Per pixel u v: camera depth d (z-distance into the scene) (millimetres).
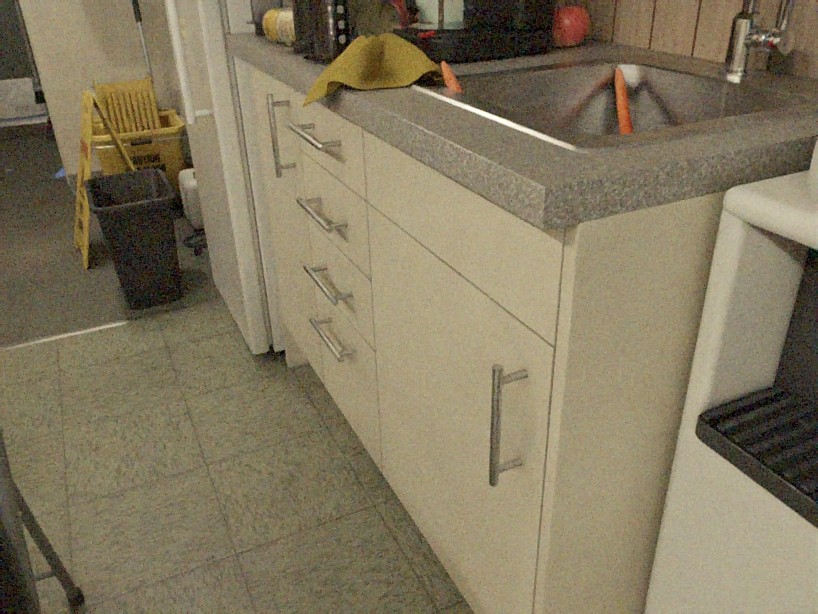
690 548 826
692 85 1042
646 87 1124
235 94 1711
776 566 711
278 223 1743
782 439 707
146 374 2033
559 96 1117
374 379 1318
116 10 3235
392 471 1346
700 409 767
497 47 1189
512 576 955
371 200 1118
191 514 1537
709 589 812
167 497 1586
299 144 1417
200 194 2259
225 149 1744
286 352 2020
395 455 1307
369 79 1030
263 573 1391
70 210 3276
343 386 1533
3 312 2395
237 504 1561
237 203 1815
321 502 1560
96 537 1486
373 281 1198
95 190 2447
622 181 647
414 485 1246
